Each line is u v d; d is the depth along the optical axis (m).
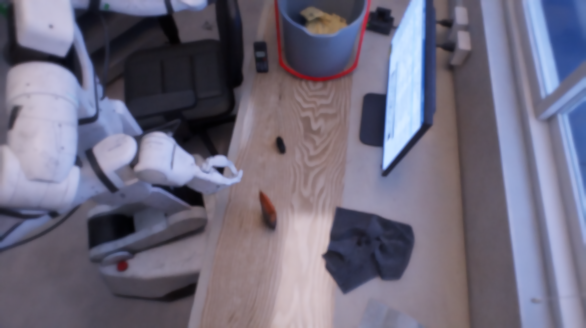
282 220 1.143
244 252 1.100
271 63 1.413
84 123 0.728
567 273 0.807
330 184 1.196
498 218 0.946
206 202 1.639
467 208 1.136
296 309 1.032
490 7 1.206
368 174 1.214
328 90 1.359
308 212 1.155
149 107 1.347
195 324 1.015
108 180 0.752
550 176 0.908
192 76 1.678
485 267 0.981
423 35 0.941
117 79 2.302
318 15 1.307
